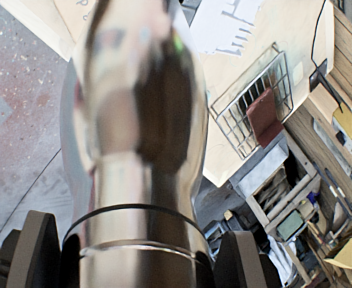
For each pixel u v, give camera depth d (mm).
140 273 60
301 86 929
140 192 78
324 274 8325
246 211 5120
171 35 124
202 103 119
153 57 109
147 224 69
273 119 852
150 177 83
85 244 67
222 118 774
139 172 83
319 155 2104
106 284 58
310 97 1125
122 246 64
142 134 91
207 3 437
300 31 711
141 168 84
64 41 392
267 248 5565
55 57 1340
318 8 685
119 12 131
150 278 59
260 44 655
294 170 3794
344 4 484
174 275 62
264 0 562
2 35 1069
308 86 963
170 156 92
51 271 71
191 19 443
